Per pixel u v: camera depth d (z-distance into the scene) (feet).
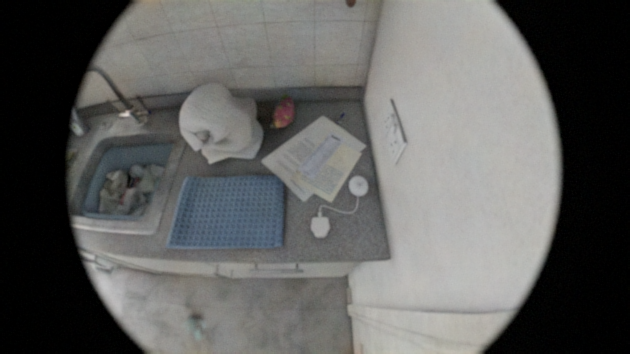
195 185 2.105
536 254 0.531
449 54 0.967
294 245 1.852
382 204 2.109
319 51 2.289
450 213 1.022
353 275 3.751
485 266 0.766
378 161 2.213
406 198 1.551
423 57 1.220
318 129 2.553
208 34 2.069
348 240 1.870
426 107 1.231
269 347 3.682
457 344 0.804
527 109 0.574
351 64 2.427
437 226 1.140
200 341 3.690
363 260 1.814
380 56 2.023
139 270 4.361
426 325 1.085
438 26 1.028
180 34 2.037
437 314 0.988
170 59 2.267
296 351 3.650
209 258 1.792
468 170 0.888
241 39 2.142
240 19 1.967
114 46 2.012
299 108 2.755
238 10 1.893
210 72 2.455
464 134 0.906
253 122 2.417
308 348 3.677
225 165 2.300
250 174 2.237
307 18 1.989
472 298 0.823
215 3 1.819
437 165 1.139
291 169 2.242
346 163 2.293
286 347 3.686
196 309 4.003
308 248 1.838
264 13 1.933
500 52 0.655
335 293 4.192
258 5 1.867
